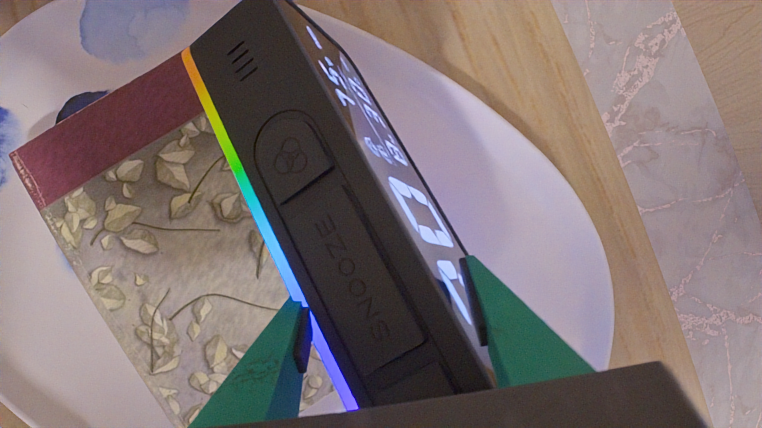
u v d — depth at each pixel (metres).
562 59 0.306
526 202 0.282
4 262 0.221
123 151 0.219
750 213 0.332
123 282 0.215
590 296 0.280
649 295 0.303
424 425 0.058
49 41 0.233
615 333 0.295
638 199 0.311
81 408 0.222
